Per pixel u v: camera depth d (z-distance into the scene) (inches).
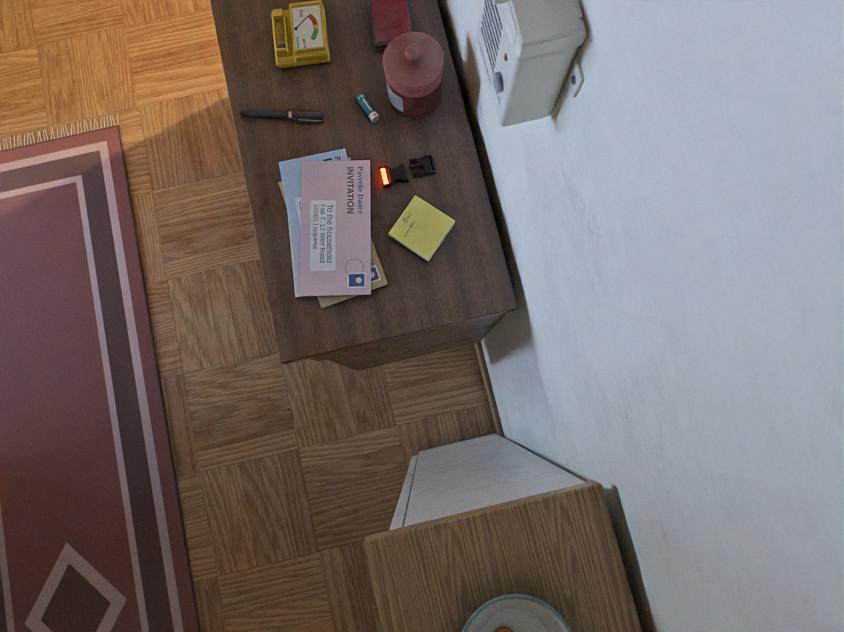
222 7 35.69
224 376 63.58
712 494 15.03
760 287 10.96
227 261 65.61
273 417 62.83
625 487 22.39
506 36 17.09
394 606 22.78
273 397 63.17
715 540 15.50
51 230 66.18
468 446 54.80
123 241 65.89
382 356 46.75
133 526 60.99
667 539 19.12
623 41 14.11
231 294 65.01
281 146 34.22
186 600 59.79
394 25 34.84
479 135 35.28
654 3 12.33
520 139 25.90
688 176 12.59
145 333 64.21
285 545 60.74
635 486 21.15
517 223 30.48
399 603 22.79
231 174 67.25
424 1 35.62
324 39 34.01
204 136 68.01
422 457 54.73
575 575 22.90
